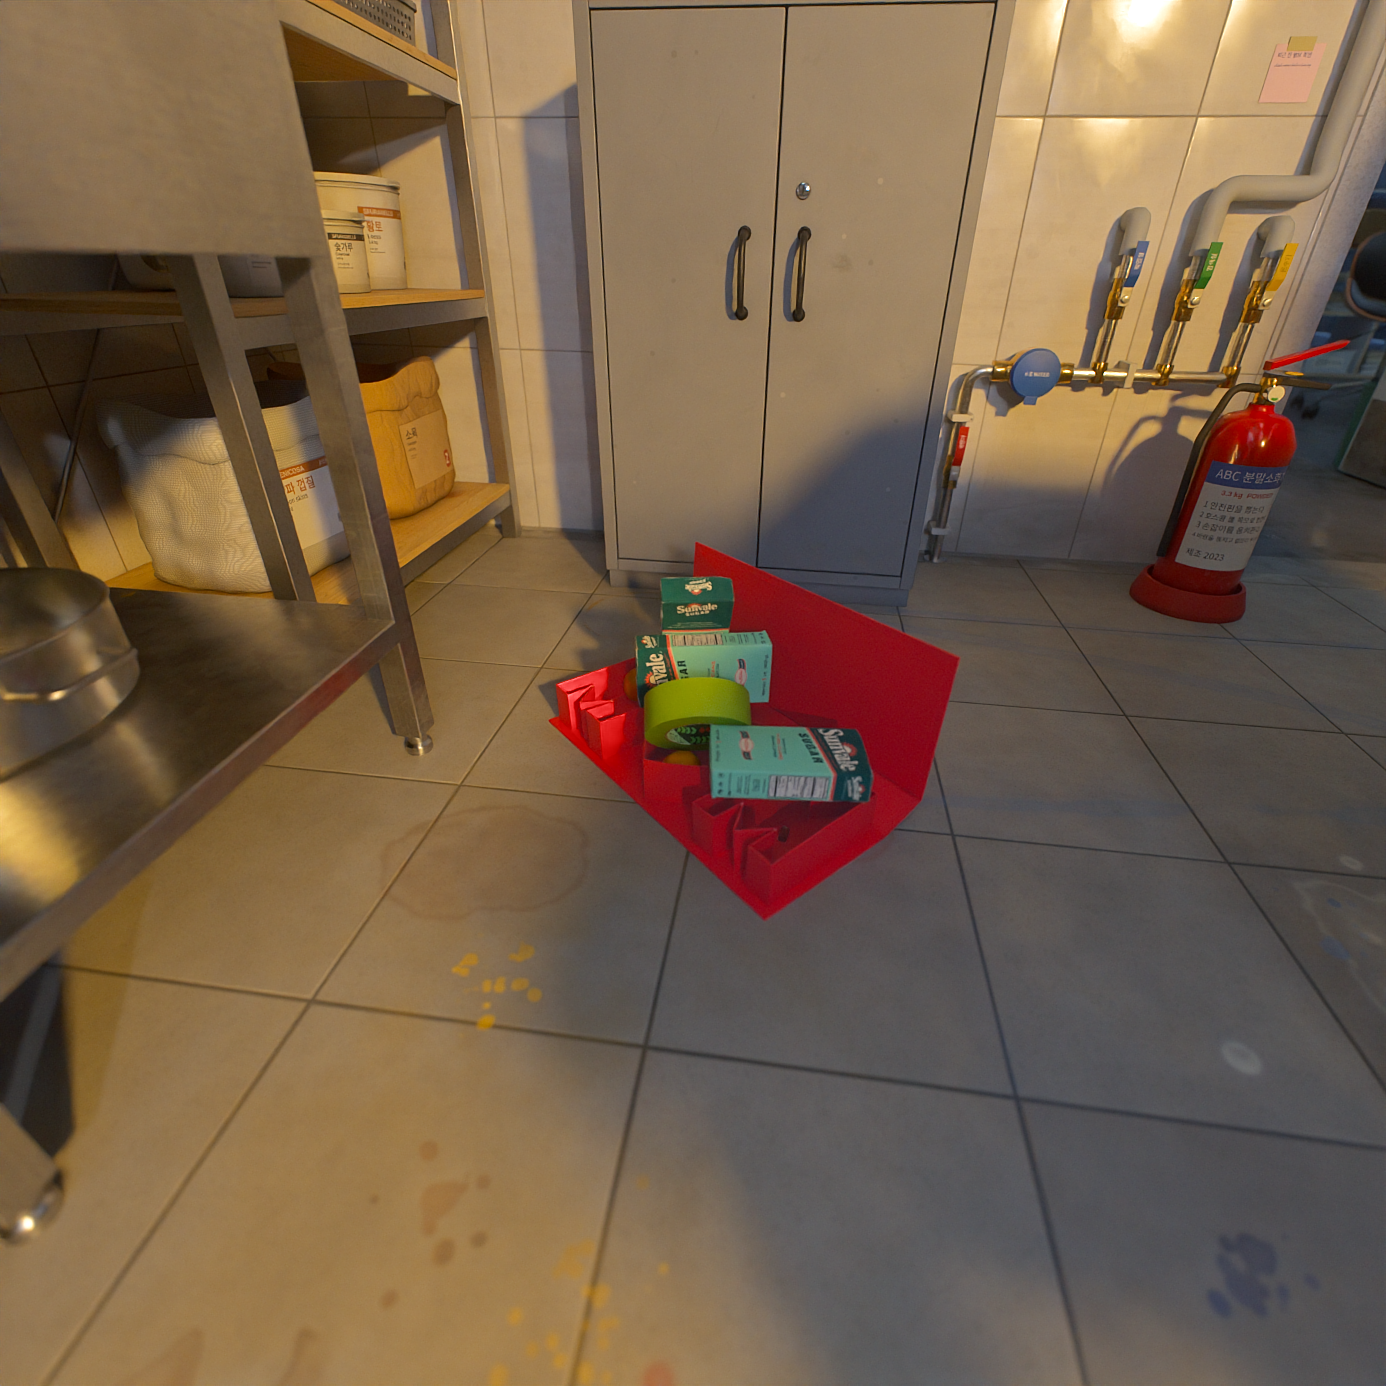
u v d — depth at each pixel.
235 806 0.831
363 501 0.747
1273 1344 0.428
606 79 1.007
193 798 0.555
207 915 0.692
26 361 0.950
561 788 0.870
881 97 0.978
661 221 1.086
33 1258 0.453
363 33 0.982
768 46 0.966
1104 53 1.166
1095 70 1.178
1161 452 1.457
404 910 0.702
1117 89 1.186
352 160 1.383
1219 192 1.191
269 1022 0.597
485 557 1.550
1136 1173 0.508
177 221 0.483
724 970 0.648
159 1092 0.545
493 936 0.677
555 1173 0.501
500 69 1.281
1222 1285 0.452
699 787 0.828
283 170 0.574
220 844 0.776
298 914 0.696
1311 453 2.639
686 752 0.847
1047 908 0.719
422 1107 0.539
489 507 1.508
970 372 1.386
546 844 0.785
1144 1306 0.442
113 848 0.496
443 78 1.194
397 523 1.340
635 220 1.089
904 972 0.650
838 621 0.855
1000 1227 0.477
